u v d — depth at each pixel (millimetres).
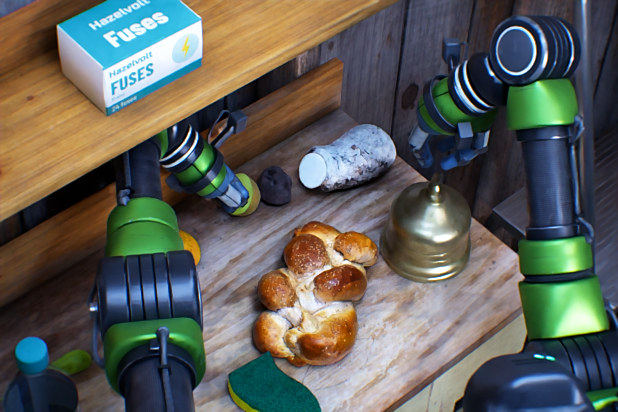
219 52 1465
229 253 1735
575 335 1295
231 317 1663
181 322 1194
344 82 2113
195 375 1177
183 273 1222
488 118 1416
